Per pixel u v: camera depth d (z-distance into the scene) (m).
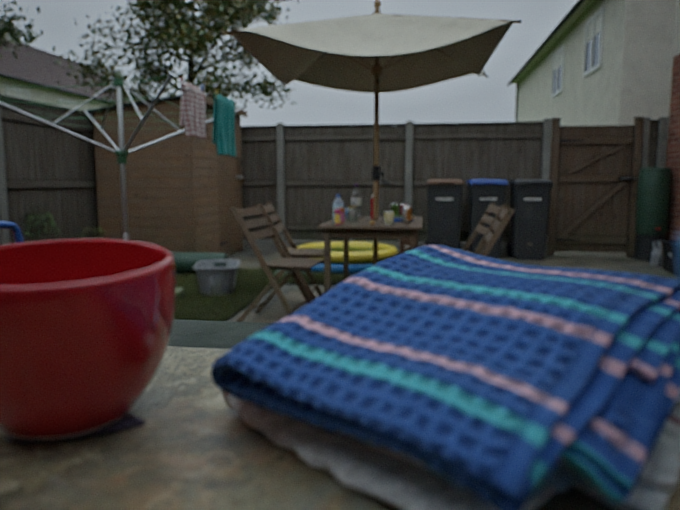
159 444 0.250
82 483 0.218
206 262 5.572
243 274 6.411
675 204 7.372
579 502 0.205
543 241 7.489
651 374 0.206
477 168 8.091
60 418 0.240
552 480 0.192
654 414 0.199
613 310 0.232
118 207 7.350
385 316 0.260
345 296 0.282
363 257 6.320
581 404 0.193
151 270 0.248
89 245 0.310
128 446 0.248
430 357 0.218
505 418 0.180
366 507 0.202
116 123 6.756
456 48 3.942
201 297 5.024
